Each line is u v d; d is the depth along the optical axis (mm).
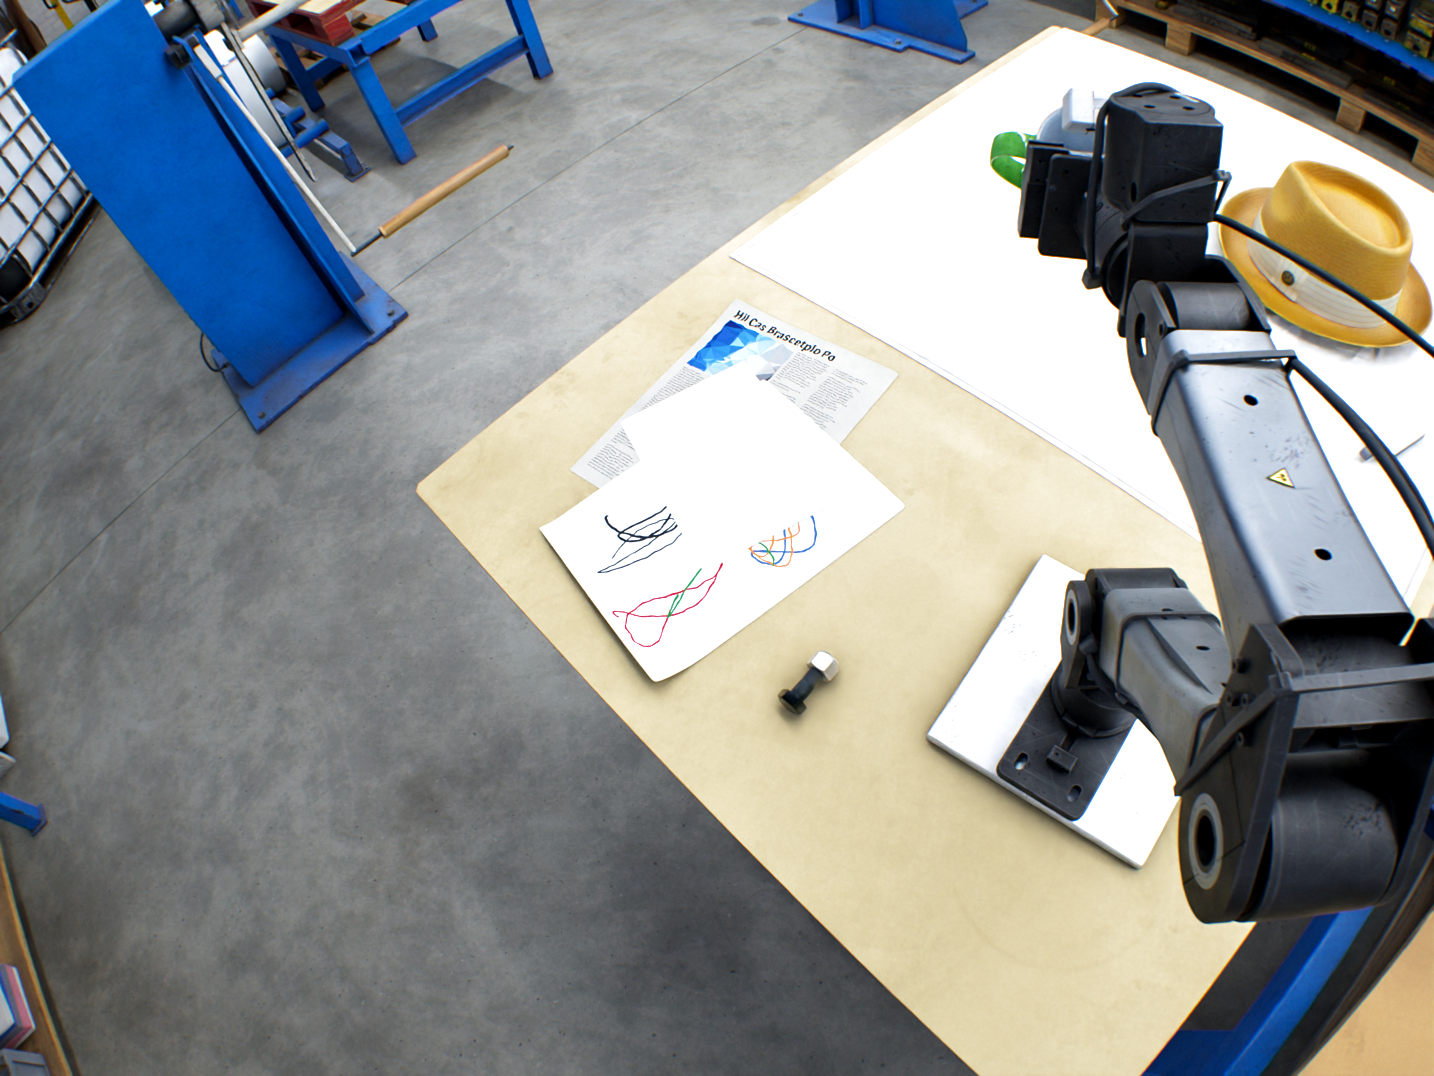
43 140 3304
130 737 1862
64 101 1538
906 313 859
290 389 2388
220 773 1753
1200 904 269
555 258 2456
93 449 2552
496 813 1581
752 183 2462
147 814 1733
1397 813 229
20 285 3283
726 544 754
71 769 1850
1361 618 245
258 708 1825
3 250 3116
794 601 712
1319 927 766
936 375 809
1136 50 2555
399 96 3439
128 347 2853
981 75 1092
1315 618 235
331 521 2082
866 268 907
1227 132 935
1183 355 328
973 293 856
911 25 2744
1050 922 535
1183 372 331
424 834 1586
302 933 1517
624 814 1532
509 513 828
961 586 687
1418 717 215
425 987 1420
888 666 664
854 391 818
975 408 778
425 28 3700
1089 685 531
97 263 3402
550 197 2650
